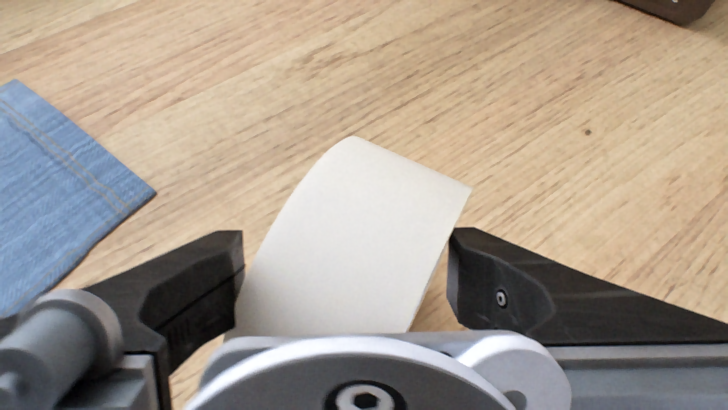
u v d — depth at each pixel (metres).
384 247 0.147
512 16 0.385
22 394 0.069
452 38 0.368
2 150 0.293
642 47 0.374
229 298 0.147
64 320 0.079
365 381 0.052
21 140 0.298
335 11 0.377
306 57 0.350
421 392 0.052
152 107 0.319
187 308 0.131
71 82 0.327
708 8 0.369
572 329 0.095
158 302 0.119
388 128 0.321
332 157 0.167
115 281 0.120
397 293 0.142
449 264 0.163
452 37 0.369
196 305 0.135
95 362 0.084
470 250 0.144
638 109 0.341
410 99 0.335
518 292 0.127
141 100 0.322
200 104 0.323
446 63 0.354
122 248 0.268
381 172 0.166
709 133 0.333
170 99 0.324
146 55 0.343
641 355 0.087
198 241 0.151
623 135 0.328
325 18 0.372
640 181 0.309
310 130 0.316
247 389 0.055
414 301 0.141
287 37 0.359
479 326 0.145
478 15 0.383
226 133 0.312
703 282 0.276
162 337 0.093
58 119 0.307
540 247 0.282
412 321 0.245
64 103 0.317
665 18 0.392
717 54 0.375
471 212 0.291
